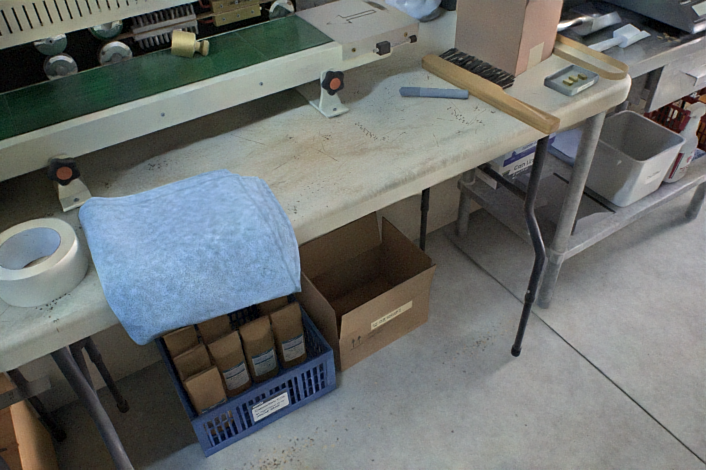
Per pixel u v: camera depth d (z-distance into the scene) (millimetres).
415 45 1261
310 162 946
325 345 1561
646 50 1320
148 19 1001
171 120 915
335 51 1009
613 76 1114
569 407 1608
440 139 984
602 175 1848
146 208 820
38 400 1467
